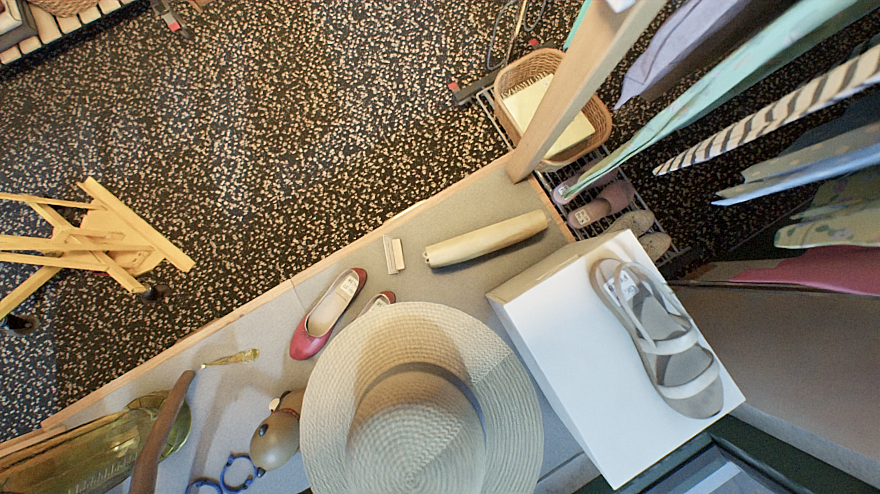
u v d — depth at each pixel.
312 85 1.229
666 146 1.183
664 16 1.263
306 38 1.259
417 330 0.447
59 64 1.250
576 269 0.434
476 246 0.532
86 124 1.211
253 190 1.168
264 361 0.649
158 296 1.064
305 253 1.134
